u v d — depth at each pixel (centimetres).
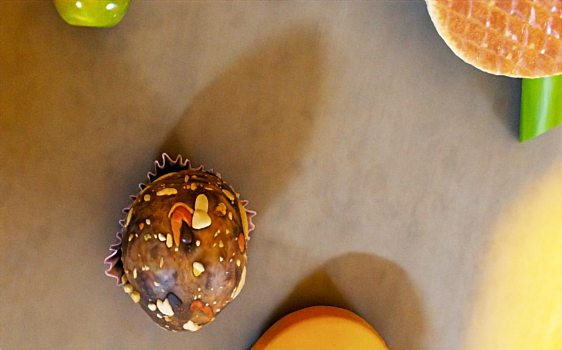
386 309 27.3
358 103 25.5
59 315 23.8
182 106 23.8
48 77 22.4
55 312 23.7
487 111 27.0
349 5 24.8
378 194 26.3
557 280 29.3
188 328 21.7
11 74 22.1
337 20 24.8
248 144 24.6
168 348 25.1
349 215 26.2
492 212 27.9
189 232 20.6
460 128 26.8
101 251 23.8
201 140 24.1
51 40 22.3
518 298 28.9
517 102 27.3
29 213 23.0
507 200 28.0
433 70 26.1
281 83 24.6
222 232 21.1
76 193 23.3
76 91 22.7
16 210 22.8
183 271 20.6
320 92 25.0
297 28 24.4
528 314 29.2
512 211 28.1
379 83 25.6
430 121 26.4
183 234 20.6
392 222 26.7
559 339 29.8
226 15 23.7
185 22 23.3
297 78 24.7
